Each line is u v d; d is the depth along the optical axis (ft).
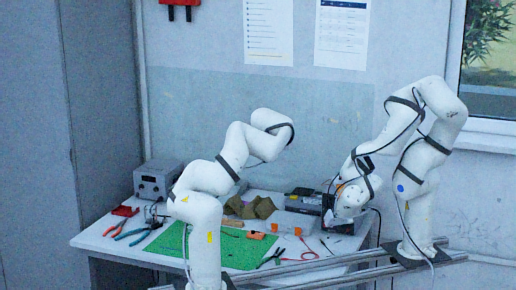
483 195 8.317
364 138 8.645
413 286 9.125
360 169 6.898
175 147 9.781
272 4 8.472
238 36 8.803
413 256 7.247
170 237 8.030
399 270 7.132
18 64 8.169
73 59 8.119
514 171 8.067
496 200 8.276
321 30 8.354
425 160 6.594
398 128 6.478
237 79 9.027
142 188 8.979
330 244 7.850
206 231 6.287
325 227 8.115
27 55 8.069
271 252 7.677
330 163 8.948
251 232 8.004
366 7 8.045
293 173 9.208
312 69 8.581
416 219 7.133
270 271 7.076
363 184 6.858
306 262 7.258
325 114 8.731
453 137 6.638
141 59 9.415
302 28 8.440
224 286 6.698
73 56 8.111
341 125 8.701
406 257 7.292
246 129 6.789
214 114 9.347
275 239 7.966
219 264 6.543
